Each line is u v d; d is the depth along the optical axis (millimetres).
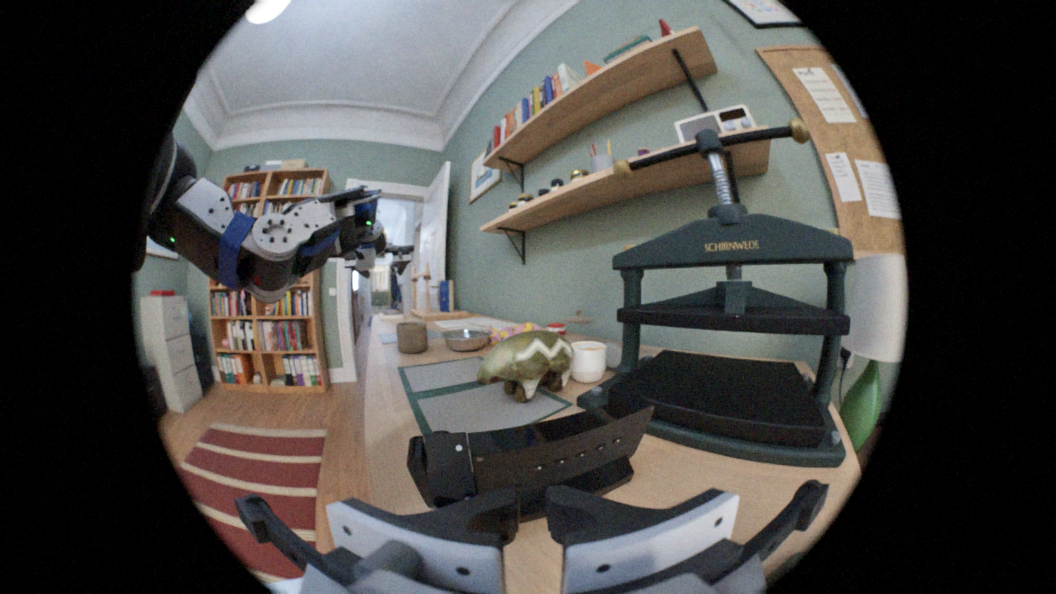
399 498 118
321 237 182
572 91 575
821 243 84
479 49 1300
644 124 565
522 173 1135
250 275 111
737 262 197
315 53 625
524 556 77
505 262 1302
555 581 54
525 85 1099
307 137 1480
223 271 76
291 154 1394
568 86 606
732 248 199
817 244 90
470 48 1278
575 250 875
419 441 108
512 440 119
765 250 159
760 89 184
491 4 772
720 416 145
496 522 53
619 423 136
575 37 703
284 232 135
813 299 203
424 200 2471
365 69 1174
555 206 777
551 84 694
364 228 329
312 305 1552
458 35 1091
